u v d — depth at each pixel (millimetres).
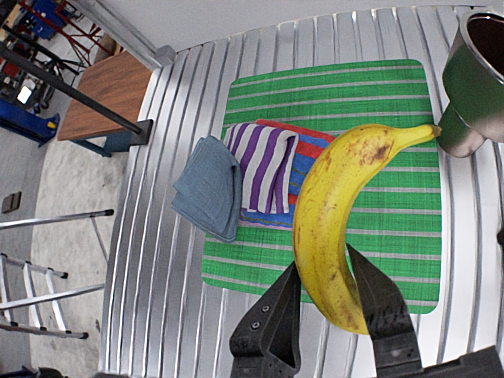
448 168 302
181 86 546
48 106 3017
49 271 1628
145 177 520
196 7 449
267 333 123
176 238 459
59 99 2879
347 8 408
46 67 3067
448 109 252
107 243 1700
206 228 423
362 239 322
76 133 1419
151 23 494
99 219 1802
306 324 326
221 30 512
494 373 57
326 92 393
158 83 588
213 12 461
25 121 2319
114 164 1874
